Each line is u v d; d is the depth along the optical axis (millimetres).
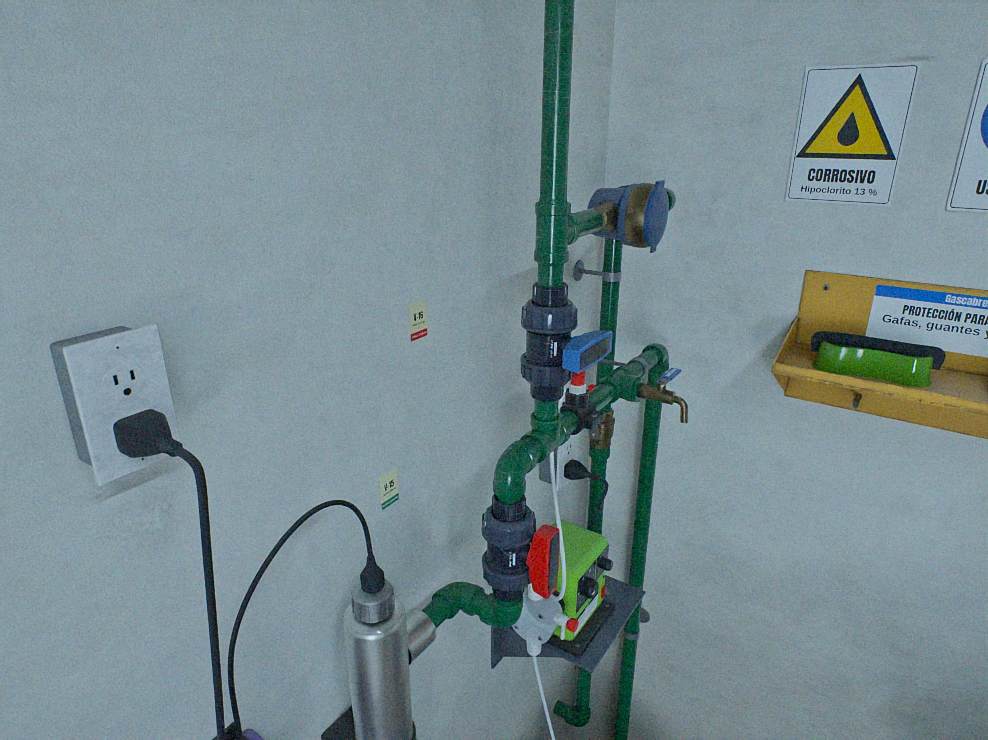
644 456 1265
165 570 613
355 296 746
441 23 772
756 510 1249
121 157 506
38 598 522
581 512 1477
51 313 487
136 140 513
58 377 493
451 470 990
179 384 586
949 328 976
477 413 1018
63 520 526
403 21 721
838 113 978
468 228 900
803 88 994
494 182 929
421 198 806
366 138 711
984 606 1068
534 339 799
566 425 881
